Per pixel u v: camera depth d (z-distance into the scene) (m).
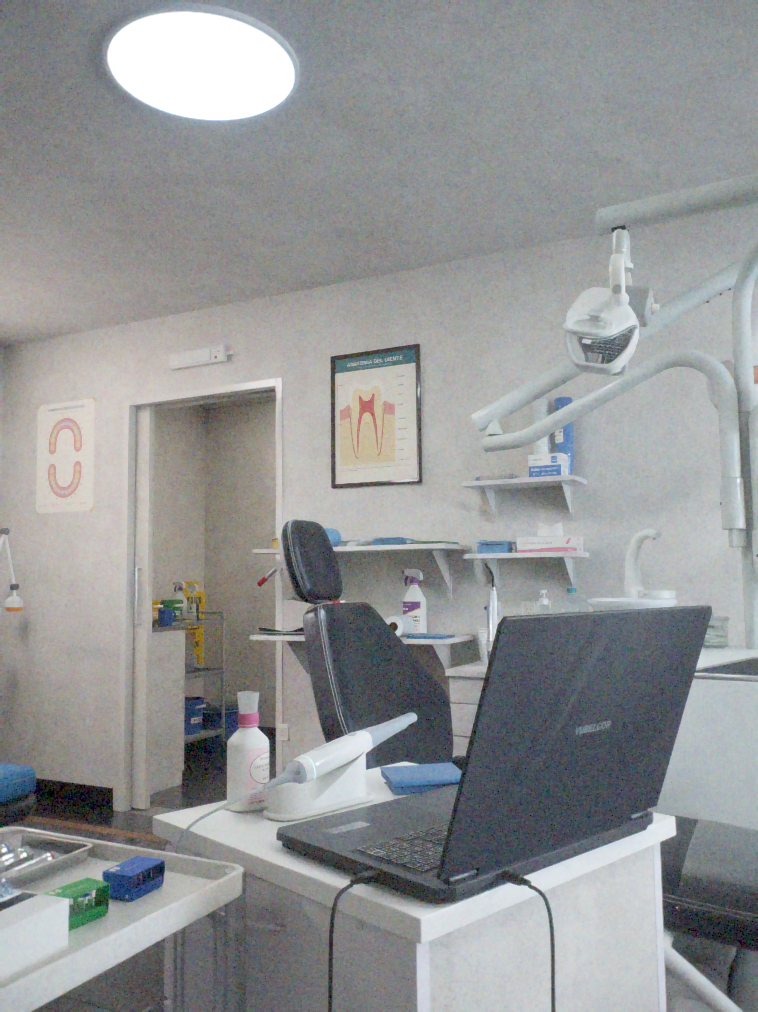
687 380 3.181
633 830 1.070
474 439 3.548
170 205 3.079
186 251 3.509
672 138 2.648
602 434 3.309
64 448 4.614
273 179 2.889
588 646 0.910
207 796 4.539
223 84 2.309
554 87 2.366
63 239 3.373
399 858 0.939
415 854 0.953
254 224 3.251
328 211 3.144
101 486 4.475
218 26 2.068
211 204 3.075
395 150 2.703
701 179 2.924
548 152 2.727
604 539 3.277
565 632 0.875
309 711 3.812
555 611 3.343
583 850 1.008
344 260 3.628
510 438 2.811
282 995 0.995
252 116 2.467
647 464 3.225
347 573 3.775
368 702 2.017
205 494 6.428
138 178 2.871
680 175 2.893
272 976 1.011
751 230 3.116
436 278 3.680
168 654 4.778
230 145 2.660
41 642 4.592
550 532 3.264
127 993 2.372
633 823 1.072
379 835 1.030
